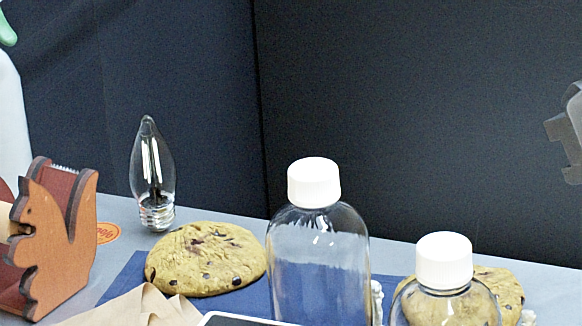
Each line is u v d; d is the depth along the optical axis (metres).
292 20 1.724
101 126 1.471
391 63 1.696
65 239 1.025
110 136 1.490
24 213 0.984
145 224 1.107
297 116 1.778
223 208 1.750
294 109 1.775
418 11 1.654
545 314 0.986
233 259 1.038
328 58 1.726
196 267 1.031
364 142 1.756
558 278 1.023
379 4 1.669
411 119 1.717
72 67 1.407
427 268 0.798
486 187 1.715
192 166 1.663
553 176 1.674
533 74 1.630
